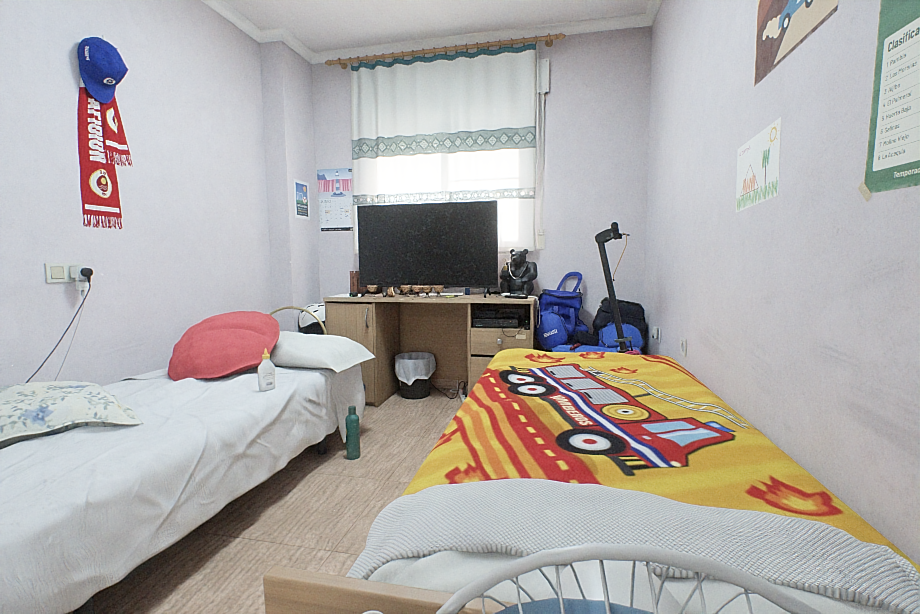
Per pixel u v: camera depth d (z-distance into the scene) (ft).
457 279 9.764
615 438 3.738
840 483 3.030
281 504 5.891
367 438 8.089
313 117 11.326
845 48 3.035
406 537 1.983
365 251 10.159
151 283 7.495
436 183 10.537
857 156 2.902
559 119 10.066
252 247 9.973
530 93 9.886
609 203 10.016
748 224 4.565
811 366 3.399
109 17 6.720
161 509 4.084
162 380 6.597
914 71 2.433
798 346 3.587
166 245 7.773
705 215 5.906
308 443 6.522
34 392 4.631
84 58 6.174
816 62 3.380
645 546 0.610
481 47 10.043
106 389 6.178
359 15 9.338
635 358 6.664
